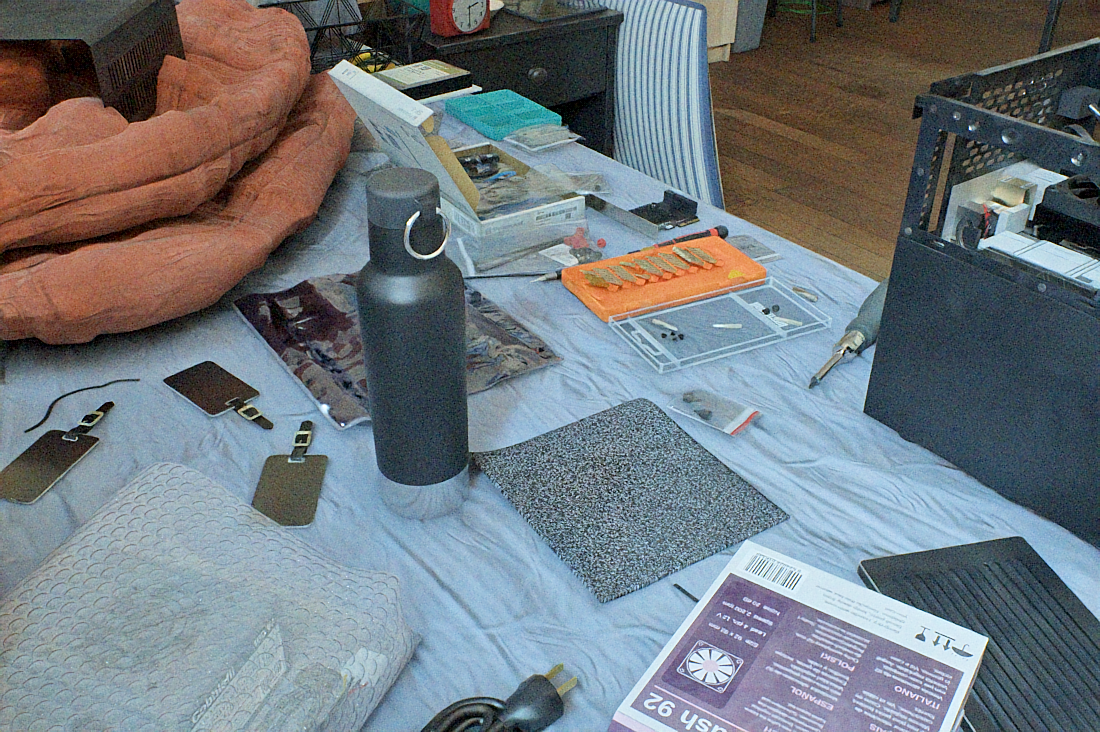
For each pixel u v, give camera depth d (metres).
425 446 0.754
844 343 0.977
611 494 0.815
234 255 1.024
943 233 0.839
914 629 0.612
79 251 0.962
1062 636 0.684
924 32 4.173
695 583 0.738
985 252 0.798
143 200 0.992
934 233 0.832
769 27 4.228
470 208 1.177
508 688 0.657
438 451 0.760
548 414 0.915
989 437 0.792
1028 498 0.781
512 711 0.610
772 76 3.654
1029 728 0.624
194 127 1.040
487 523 0.791
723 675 0.582
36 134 1.029
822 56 3.872
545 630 0.699
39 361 0.985
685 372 0.974
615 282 1.098
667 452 0.862
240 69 1.358
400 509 0.789
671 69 2.064
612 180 1.375
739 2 3.788
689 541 0.769
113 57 1.106
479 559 0.758
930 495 0.822
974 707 0.634
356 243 1.208
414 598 0.724
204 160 1.052
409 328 0.699
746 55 3.878
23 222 0.939
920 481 0.837
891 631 0.611
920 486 0.832
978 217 0.822
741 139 3.109
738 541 0.772
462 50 1.921
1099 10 4.502
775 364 0.987
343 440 0.881
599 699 0.650
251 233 1.066
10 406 0.921
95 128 1.062
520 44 2.009
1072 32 4.185
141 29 1.176
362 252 1.188
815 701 0.567
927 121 0.752
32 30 1.079
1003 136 0.708
